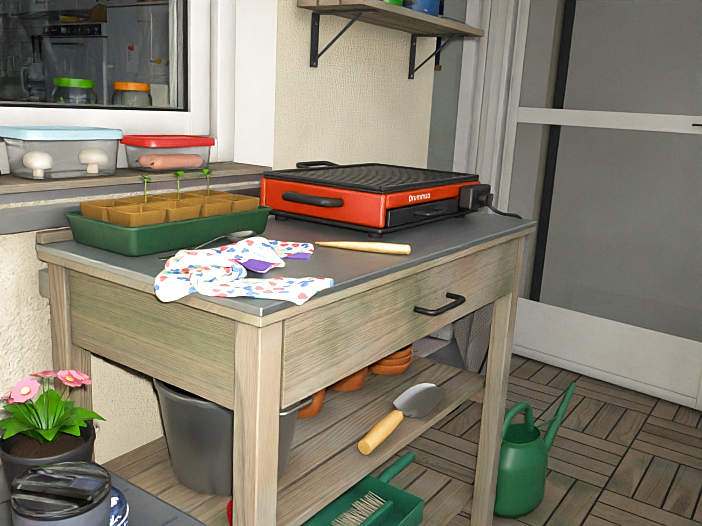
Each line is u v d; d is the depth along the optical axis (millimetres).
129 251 894
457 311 1181
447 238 1157
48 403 773
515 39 2689
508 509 1689
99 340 944
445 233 1202
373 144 1693
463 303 1196
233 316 746
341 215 1128
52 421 784
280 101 1379
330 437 1192
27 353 1013
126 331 904
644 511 1775
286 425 1015
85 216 956
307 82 1439
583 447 2100
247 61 1390
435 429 2168
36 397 1039
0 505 773
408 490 1540
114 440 1179
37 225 946
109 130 1066
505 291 1361
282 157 1415
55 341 997
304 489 1028
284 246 986
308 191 1161
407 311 1025
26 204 971
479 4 2655
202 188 1245
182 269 816
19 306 989
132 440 1213
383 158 1744
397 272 952
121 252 903
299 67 1410
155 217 923
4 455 733
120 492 733
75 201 1035
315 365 846
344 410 1299
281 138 1402
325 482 1050
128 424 1199
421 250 1049
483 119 2820
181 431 976
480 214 1442
